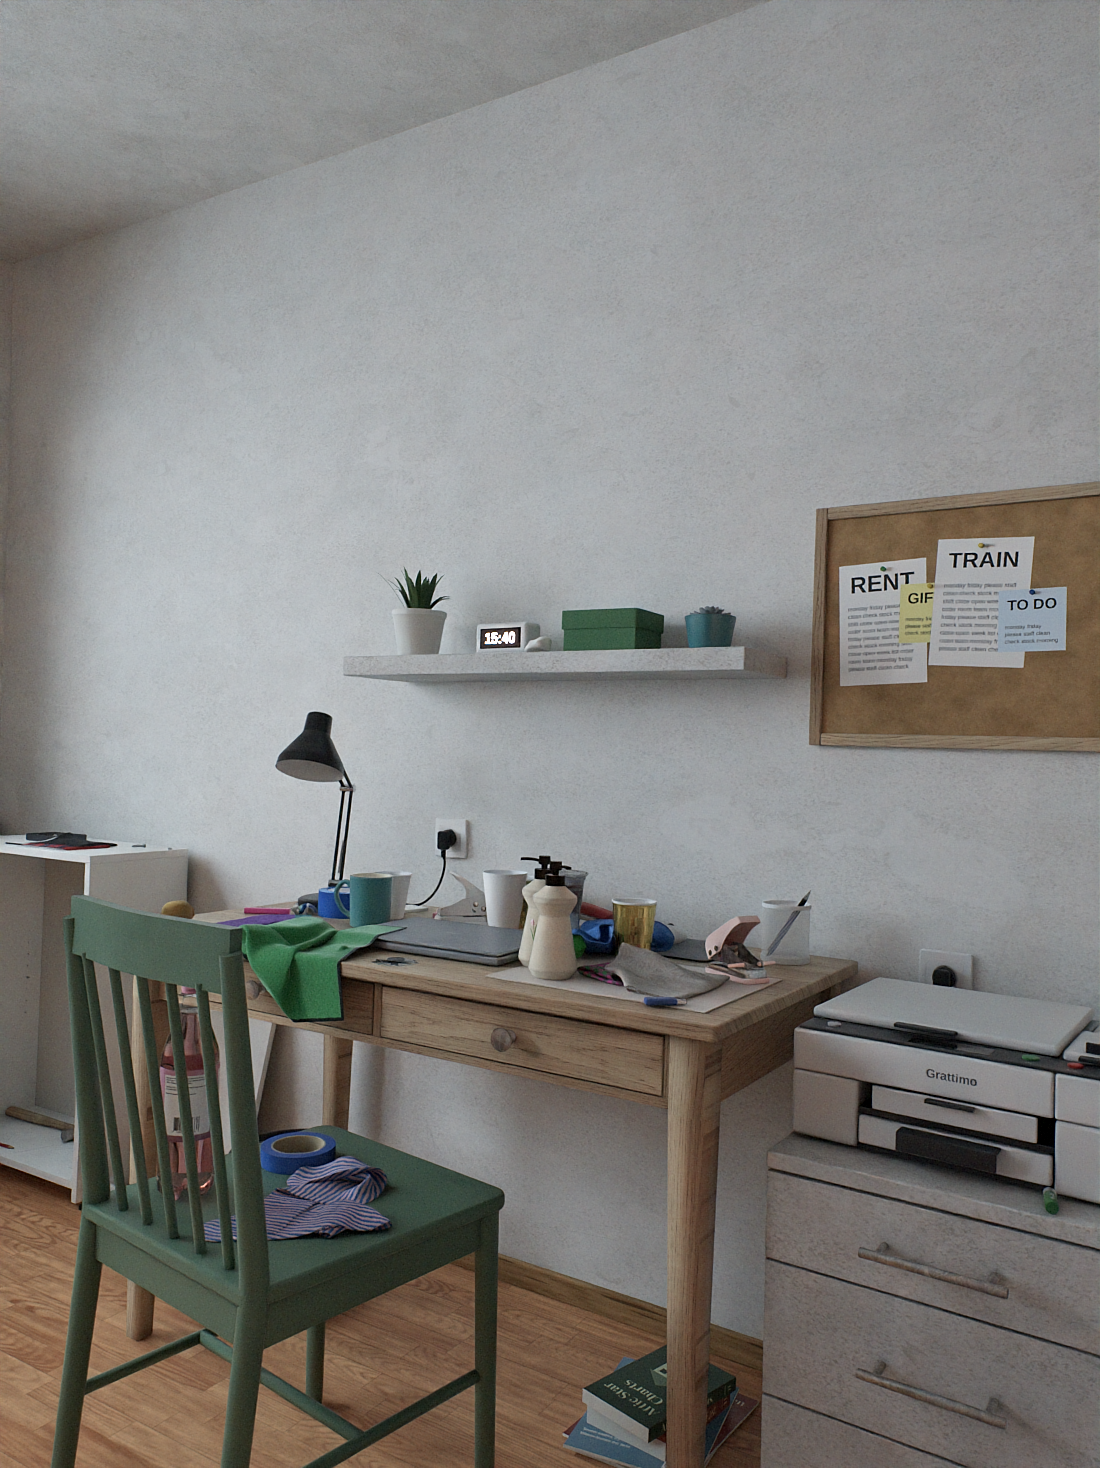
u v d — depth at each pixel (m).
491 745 2.391
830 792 1.993
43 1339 2.072
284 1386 1.570
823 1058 1.520
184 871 2.842
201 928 1.326
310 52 2.285
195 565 2.905
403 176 2.555
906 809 1.922
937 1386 1.362
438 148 2.502
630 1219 2.189
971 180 1.891
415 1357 2.037
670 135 2.194
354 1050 2.578
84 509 3.155
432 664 2.227
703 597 2.134
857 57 2.000
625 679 2.199
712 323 2.137
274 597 2.749
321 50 2.277
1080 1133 1.344
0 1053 3.066
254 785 2.773
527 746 2.342
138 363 3.041
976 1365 1.339
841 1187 1.432
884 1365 1.390
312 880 2.661
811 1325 1.446
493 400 2.408
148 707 2.992
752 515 2.084
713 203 2.142
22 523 3.309
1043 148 1.833
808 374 2.033
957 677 1.869
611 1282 2.208
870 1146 1.486
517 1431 1.830
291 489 2.726
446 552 2.467
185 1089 1.387
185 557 2.926
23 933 3.111
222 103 2.476
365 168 2.617
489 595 2.402
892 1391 1.391
